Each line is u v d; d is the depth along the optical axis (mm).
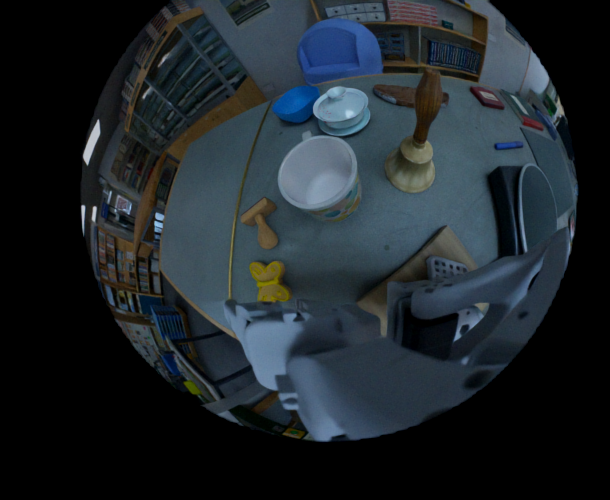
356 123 253
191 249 290
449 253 146
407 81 294
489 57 520
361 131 267
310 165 211
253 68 1208
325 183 238
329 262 201
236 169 329
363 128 268
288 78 1403
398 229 192
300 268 208
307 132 189
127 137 990
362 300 157
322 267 201
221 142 411
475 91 214
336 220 193
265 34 848
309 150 187
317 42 496
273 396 329
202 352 847
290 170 184
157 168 574
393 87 278
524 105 137
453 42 624
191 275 261
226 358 812
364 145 254
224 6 363
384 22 618
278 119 352
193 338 567
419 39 681
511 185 117
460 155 198
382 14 559
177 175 483
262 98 1567
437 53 752
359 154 250
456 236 150
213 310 211
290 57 1152
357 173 151
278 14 659
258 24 718
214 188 334
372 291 159
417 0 363
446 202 183
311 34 455
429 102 96
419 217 189
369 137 258
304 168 207
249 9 518
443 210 181
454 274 121
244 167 321
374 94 299
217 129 469
